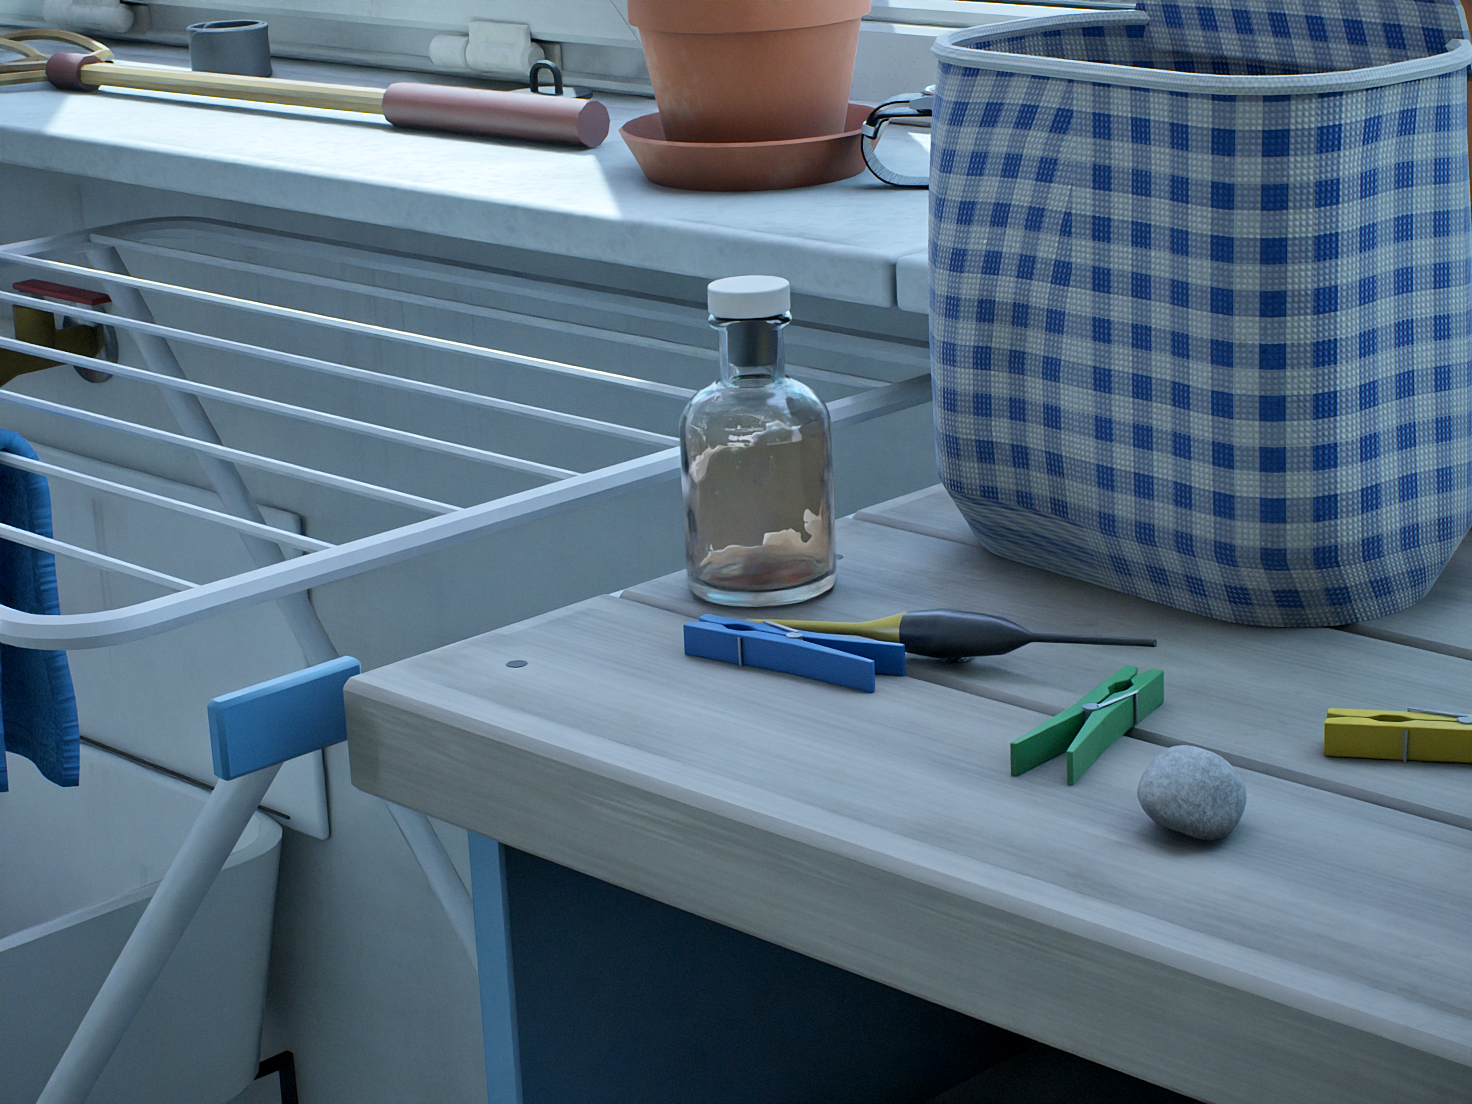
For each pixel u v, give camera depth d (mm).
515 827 914
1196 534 963
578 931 1021
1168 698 910
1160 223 945
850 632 963
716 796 851
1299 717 890
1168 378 956
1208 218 929
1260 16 1025
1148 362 961
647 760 880
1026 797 839
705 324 1423
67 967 1714
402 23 1772
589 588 1602
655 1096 1061
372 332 1419
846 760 873
